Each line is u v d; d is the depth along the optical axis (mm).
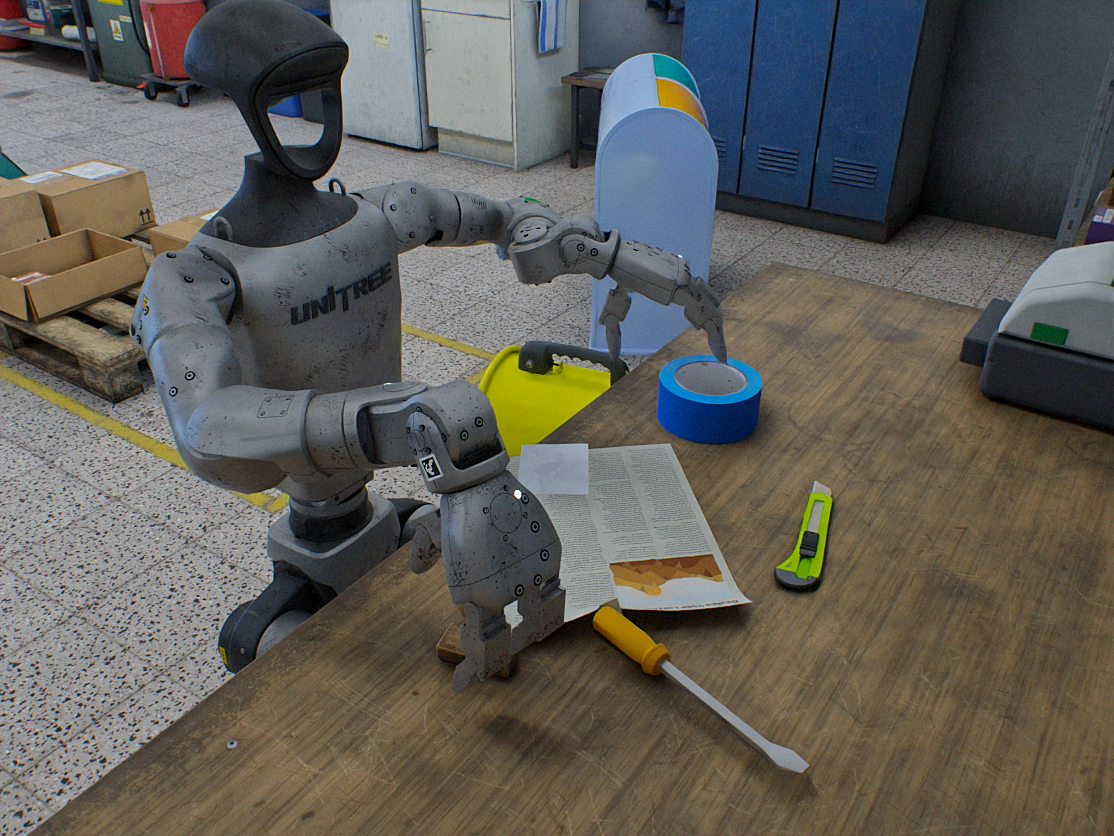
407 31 4773
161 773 665
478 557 624
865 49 3669
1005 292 3574
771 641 779
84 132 5401
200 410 702
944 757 682
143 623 2033
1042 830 633
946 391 1138
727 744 690
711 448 1027
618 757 679
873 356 1215
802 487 966
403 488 2463
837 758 680
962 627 795
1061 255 1143
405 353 3113
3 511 2367
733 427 1027
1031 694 733
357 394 675
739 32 3916
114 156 5003
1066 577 851
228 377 755
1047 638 785
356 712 712
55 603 2085
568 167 4913
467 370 3016
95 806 643
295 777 663
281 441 667
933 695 731
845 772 670
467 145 5009
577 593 823
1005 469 997
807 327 1286
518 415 2142
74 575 2164
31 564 2196
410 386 670
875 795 654
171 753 680
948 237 4072
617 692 731
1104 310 1002
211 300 801
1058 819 640
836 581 843
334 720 706
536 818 636
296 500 1061
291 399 683
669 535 894
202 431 689
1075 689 738
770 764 675
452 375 2987
